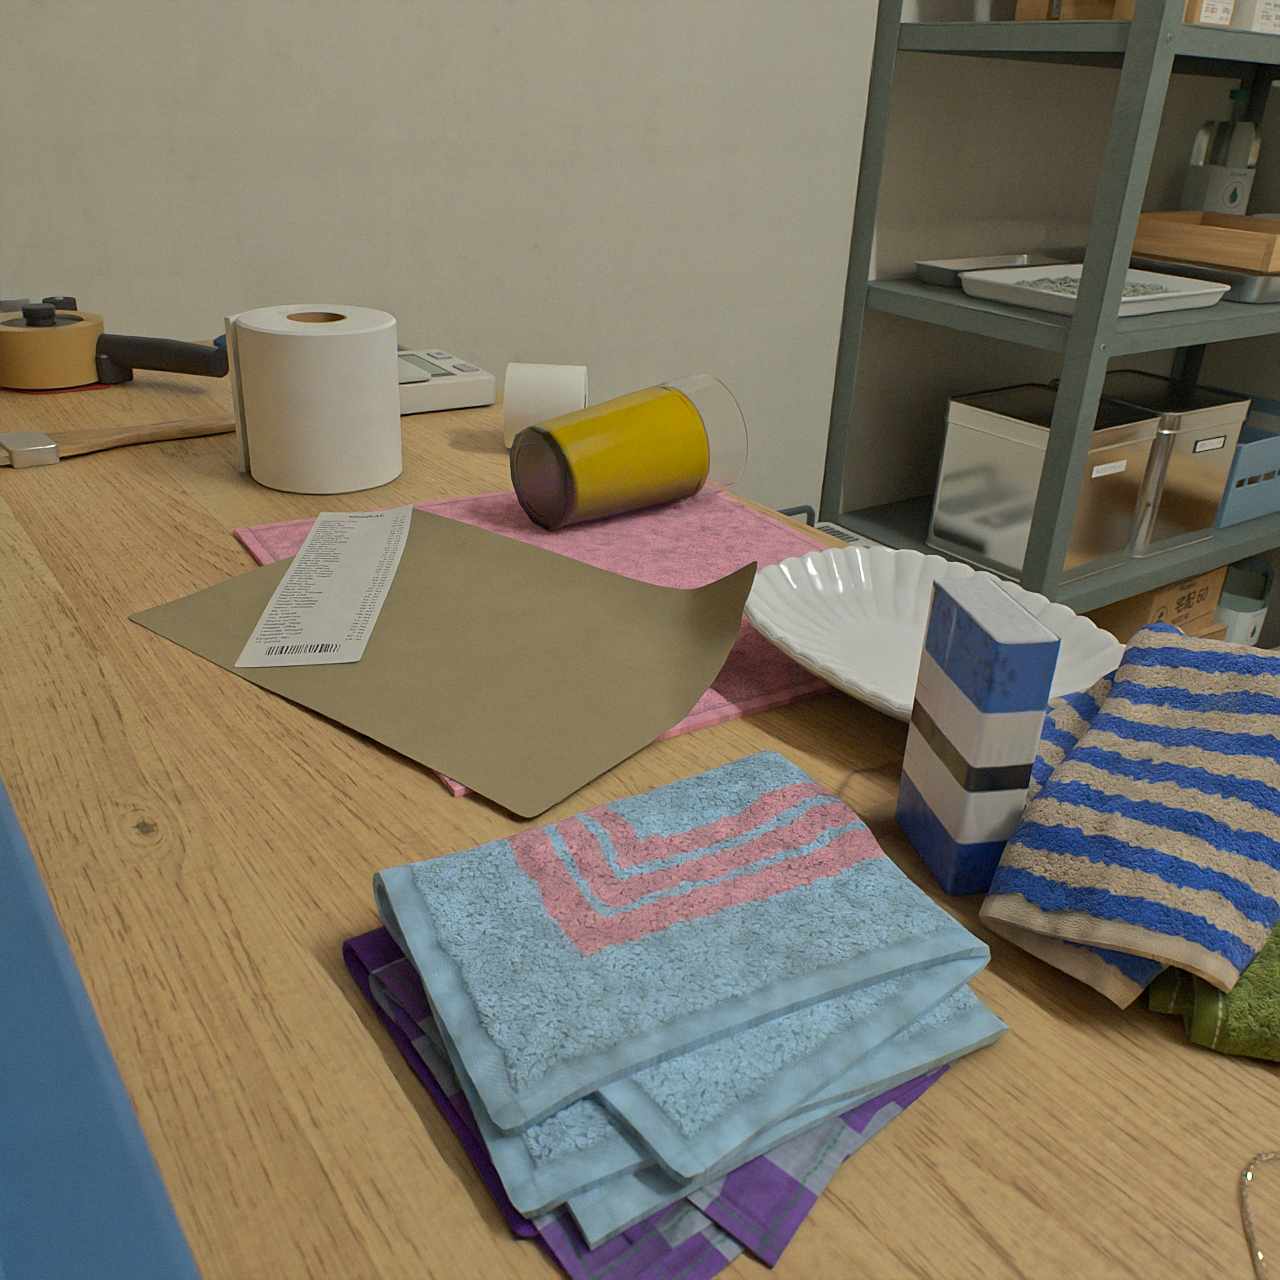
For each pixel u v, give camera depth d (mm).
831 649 597
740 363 1763
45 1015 278
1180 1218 318
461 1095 338
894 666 589
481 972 358
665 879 404
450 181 1390
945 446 1808
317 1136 330
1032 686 406
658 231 1589
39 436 873
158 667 580
